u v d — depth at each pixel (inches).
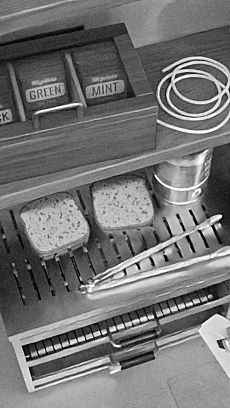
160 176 50.69
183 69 46.34
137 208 51.68
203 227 51.14
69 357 58.20
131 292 48.75
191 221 51.69
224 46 47.45
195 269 49.66
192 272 49.54
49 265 49.84
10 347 60.01
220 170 54.03
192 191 51.14
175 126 43.87
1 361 59.34
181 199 51.76
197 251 50.40
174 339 58.12
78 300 48.44
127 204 51.85
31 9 30.86
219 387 57.94
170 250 50.45
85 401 57.55
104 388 58.13
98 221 51.11
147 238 50.96
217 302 54.80
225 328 46.76
